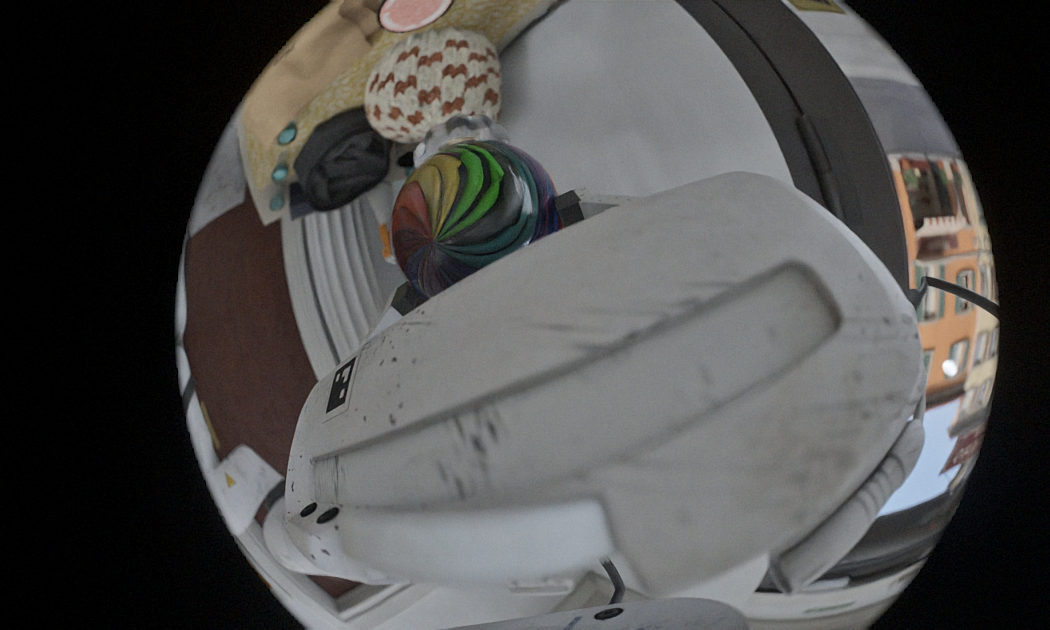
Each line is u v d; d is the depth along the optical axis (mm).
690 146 194
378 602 346
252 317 352
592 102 223
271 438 351
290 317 517
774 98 132
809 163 146
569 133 257
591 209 85
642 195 246
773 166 158
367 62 102
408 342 53
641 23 138
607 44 172
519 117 283
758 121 145
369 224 724
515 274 54
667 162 215
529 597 929
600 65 192
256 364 356
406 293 94
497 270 57
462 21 125
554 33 187
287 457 393
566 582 672
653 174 229
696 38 124
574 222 93
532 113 269
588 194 89
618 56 176
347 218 444
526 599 910
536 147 291
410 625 373
